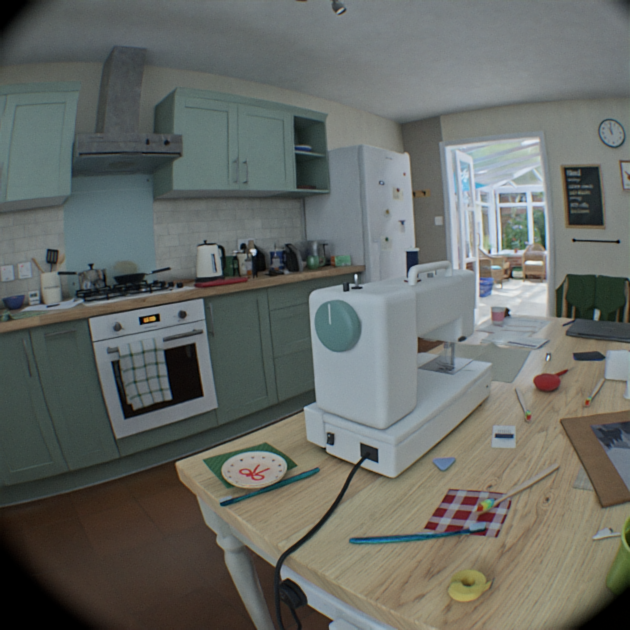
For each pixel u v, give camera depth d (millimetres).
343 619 336
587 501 385
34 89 1265
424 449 593
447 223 3921
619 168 2573
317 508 484
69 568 848
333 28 1898
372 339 529
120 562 982
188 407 1805
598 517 342
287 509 483
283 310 2290
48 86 1318
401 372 558
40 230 1676
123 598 793
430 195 4013
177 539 1197
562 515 375
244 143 2296
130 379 1511
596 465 453
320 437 635
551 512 390
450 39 1990
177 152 1837
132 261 2138
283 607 885
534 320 1455
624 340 1019
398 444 536
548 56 1986
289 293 2328
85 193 1867
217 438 2050
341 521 452
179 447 1869
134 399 1522
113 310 1518
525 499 435
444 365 789
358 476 564
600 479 415
